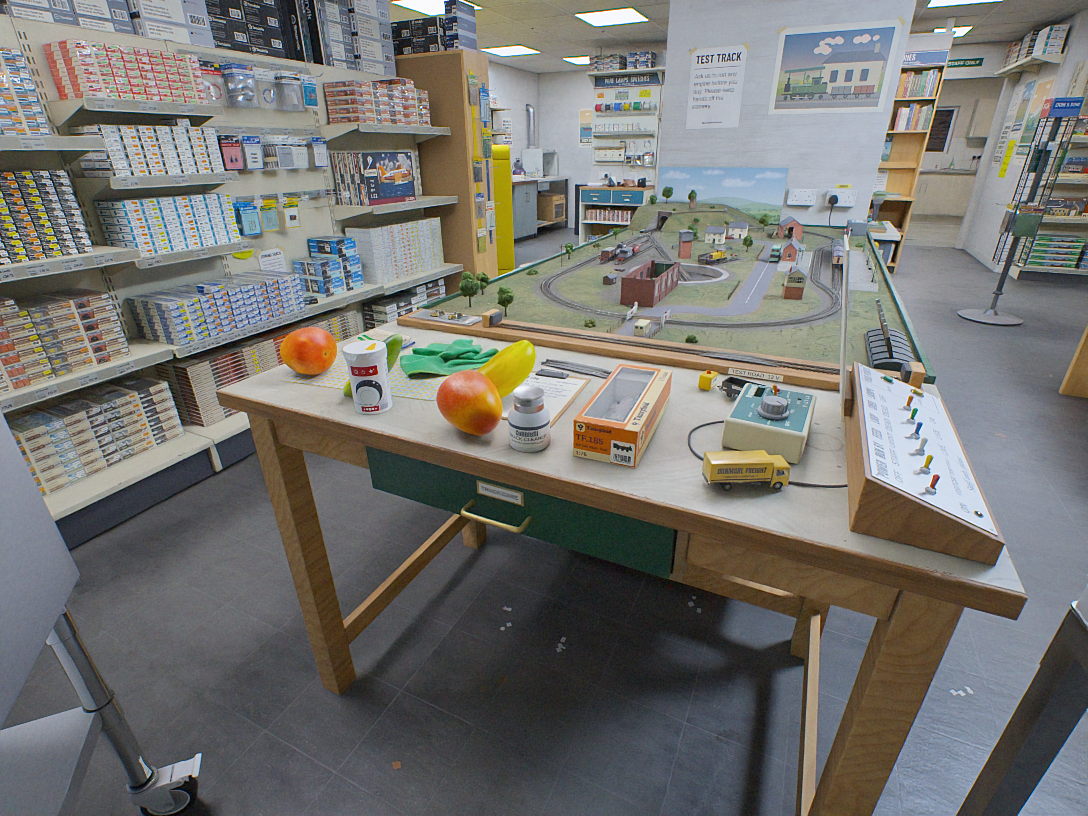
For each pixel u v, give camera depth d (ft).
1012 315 14.109
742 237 8.821
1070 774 3.830
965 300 15.892
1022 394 9.790
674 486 2.334
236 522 6.570
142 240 6.582
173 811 3.619
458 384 2.651
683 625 5.092
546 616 5.206
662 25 18.200
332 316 9.408
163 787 3.478
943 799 3.696
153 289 7.385
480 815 3.640
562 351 3.918
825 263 6.857
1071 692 2.165
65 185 5.863
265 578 5.698
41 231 5.706
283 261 9.123
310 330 3.396
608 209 23.176
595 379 3.433
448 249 12.334
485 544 6.170
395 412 3.021
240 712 4.326
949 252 23.285
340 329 9.505
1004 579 1.810
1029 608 5.230
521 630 5.056
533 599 5.405
